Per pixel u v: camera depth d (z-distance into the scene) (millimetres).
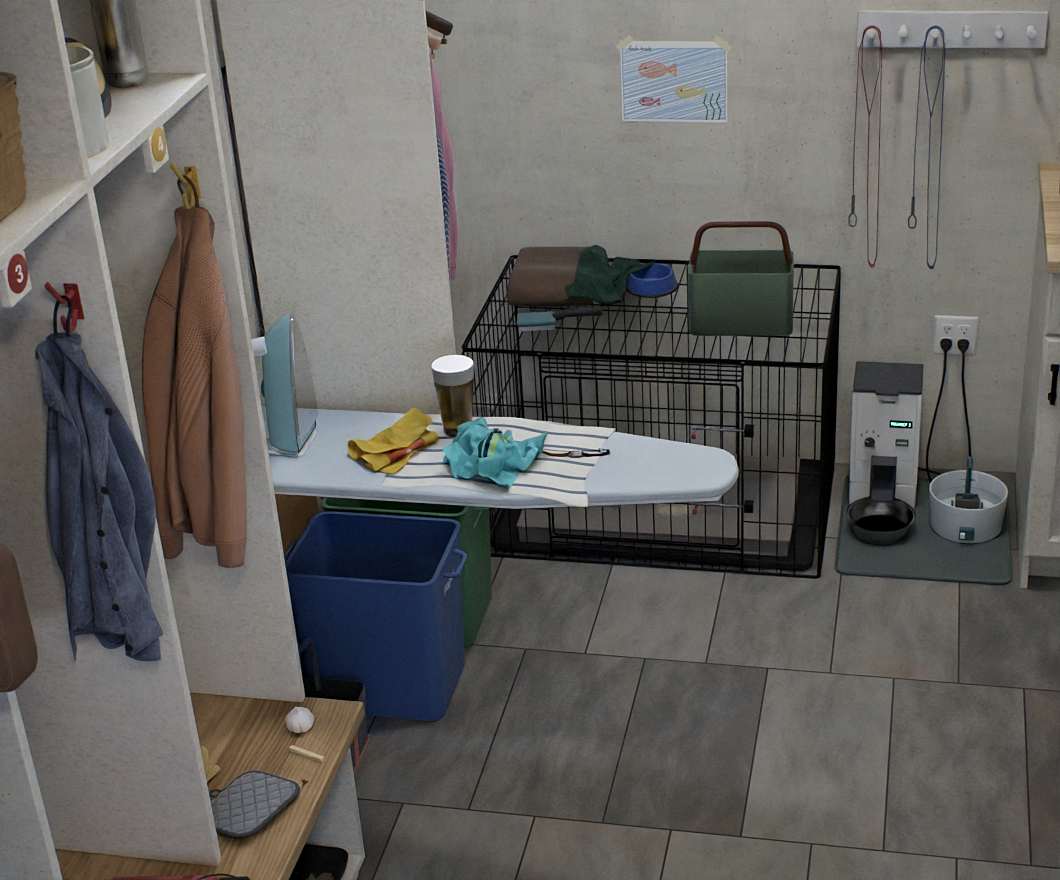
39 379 2690
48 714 3038
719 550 4641
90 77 2541
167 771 3047
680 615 4514
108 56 2820
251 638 3479
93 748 3057
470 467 3367
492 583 4689
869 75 4544
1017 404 4915
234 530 3058
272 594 3413
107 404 2614
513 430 3538
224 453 3029
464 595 4362
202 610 3469
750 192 4768
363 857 3724
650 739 4096
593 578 4682
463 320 5146
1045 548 4438
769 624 4458
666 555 4708
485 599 4548
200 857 3136
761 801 3891
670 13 4571
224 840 3199
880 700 4171
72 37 2915
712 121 4691
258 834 3207
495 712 4216
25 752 2420
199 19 2857
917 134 4595
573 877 3721
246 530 3103
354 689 4115
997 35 4328
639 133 4751
